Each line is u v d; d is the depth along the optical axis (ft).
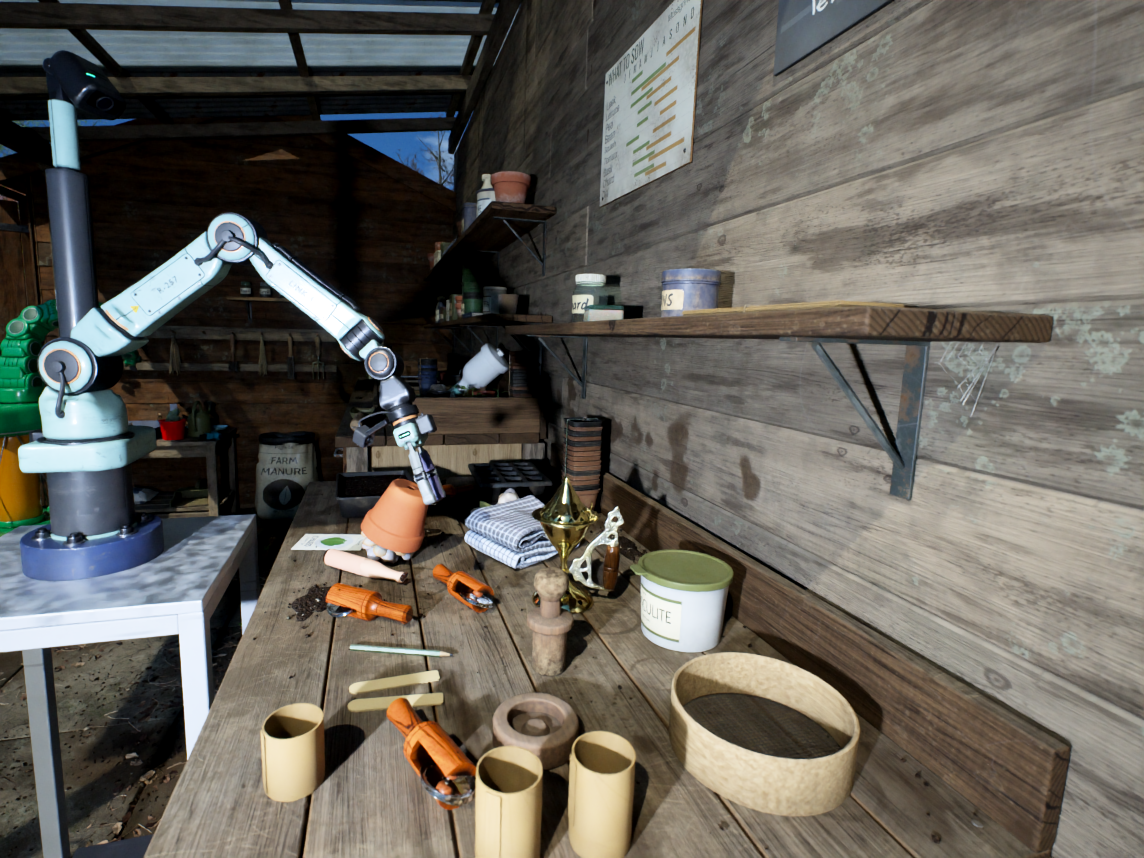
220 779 1.639
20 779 4.935
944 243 1.803
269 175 11.977
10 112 9.944
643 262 3.846
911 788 1.678
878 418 2.045
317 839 1.454
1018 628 1.603
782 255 2.529
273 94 9.518
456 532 3.819
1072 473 1.473
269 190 12.021
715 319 1.938
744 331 1.785
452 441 5.657
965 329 1.418
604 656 2.361
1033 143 1.558
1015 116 1.601
